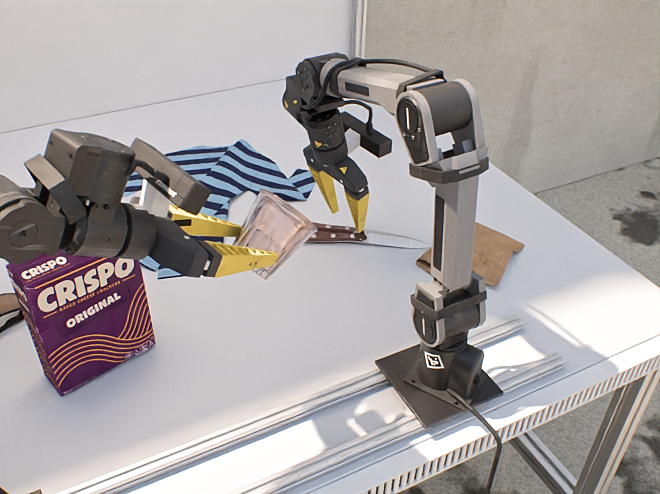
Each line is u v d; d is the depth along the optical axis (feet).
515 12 7.658
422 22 7.166
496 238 4.306
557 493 5.176
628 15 8.504
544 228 4.451
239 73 5.990
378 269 4.081
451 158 2.592
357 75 3.009
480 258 4.140
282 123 5.540
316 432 3.134
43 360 3.216
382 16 6.905
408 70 7.436
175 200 2.192
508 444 6.277
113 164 2.078
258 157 5.083
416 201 4.672
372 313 3.775
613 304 3.875
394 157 5.142
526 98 8.511
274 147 5.225
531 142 9.019
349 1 6.102
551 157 9.383
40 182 2.085
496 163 8.939
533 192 9.638
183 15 5.473
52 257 3.001
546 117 8.877
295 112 3.594
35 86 5.243
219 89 5.986
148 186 2.312
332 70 3.156
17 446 3.040
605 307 3.853
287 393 3.312
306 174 4.906
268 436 3.111
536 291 3.951
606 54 8.721
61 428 3.122
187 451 2.960
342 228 4.312
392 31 7.060
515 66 8.121
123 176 2.128
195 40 5.635
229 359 3.481
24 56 5.085
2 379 3.345
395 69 7.349
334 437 3.114
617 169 10.255
